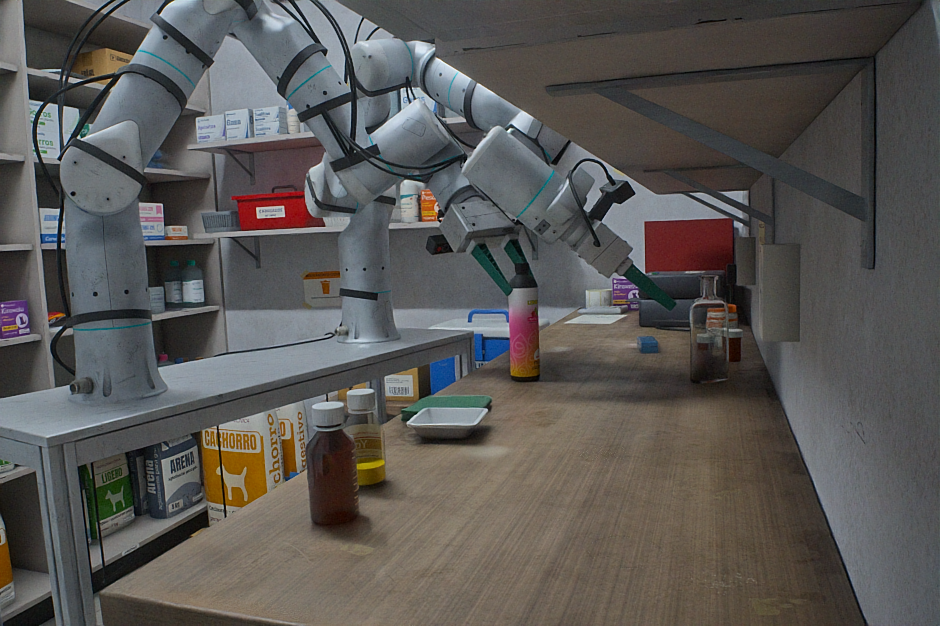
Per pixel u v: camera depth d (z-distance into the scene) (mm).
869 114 437
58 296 2608
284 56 1248
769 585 513
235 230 2760
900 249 386
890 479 407
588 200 2508
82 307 1150
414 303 2757
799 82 508
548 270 2581
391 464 837
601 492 719
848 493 535
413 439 939
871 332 459
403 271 2756
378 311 1741
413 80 1440
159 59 1115
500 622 481
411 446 907
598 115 629
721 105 597
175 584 550
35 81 2239
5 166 2160
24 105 2109
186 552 609
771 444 851
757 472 755
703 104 590
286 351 1649
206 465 2721
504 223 1333
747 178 1493
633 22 372
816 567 536
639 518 648
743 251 1691
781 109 625
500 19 300
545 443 897
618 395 1145
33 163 2142
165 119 1139
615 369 1364
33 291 2178
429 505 702
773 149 948
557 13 294
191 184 2990
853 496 515
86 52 2526
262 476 2631
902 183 379
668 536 607
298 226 2624
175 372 1421
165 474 2759
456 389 1241
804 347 798
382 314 1748
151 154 1143
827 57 433
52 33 2570
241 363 1502
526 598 512
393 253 2760
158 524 2711
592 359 1483
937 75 315
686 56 424
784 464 776
